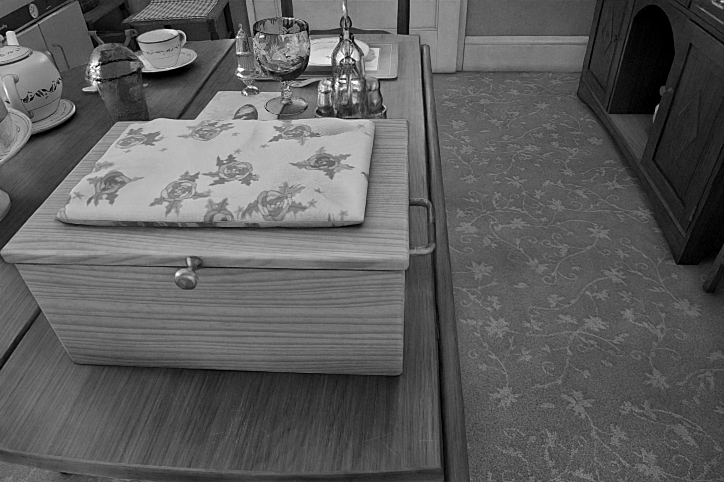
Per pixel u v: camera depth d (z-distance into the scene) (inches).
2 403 19.10
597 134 93.03
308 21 111.12
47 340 21.45
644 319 59.40
